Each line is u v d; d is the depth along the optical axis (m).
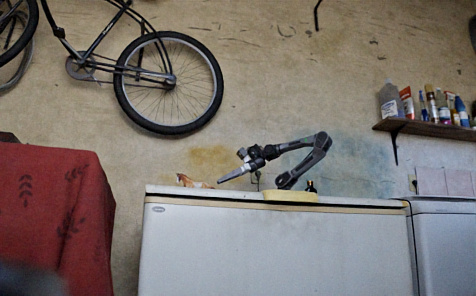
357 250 1.399
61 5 2.336
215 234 1.304
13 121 2.004
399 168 2.473
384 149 2.498
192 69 2.381
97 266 0.962
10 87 2.003
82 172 1.100
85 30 2.310
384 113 2.502
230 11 2.618
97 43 2.083
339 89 2.588
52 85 2.133
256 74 2.476
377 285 1.366
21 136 1.987
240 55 2.501
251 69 2.481
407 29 2.985
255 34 2.593
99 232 1.011
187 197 1.342
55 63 2.186
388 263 1.408
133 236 1.944
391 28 2.941
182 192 1.324
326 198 1.446
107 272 0.998
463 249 1.537
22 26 2.221
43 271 0.236
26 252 0.941
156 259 1.229
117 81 2.054
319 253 1.362
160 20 2.461
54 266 0.952
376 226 1.453
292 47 2.626
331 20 2.810
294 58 2.595
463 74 2.964
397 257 1.425
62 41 2.017
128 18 2.412
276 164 2.278
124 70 2.100
